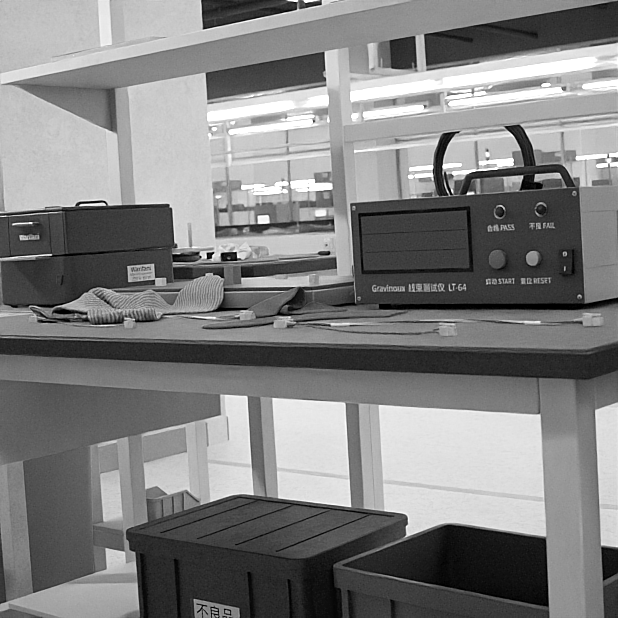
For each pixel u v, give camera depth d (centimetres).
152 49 201.7
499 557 191.5
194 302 183.0
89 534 264.0
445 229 156.2
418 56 949.3
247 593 188.8
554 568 110.9
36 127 419.8
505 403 113.1
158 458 460.0
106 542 278.4
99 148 441.9
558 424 109.7
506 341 114.6
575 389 108.5
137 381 146.3
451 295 156.5
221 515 212.2
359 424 240.7
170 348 137.7
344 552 188.4
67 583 234.1
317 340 126.5
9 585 236.6
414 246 159.6
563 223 145.4
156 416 197.2
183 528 204.4
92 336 147.9
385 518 203.4
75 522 260.9
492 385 113.9
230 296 179.3
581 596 109.3
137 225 224.8
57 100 237.5
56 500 256.7
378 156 2006.1
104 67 214.9
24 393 176.8
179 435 468.9
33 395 178.1
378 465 274.4
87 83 235.9
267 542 192.2
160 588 200.9
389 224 161.9
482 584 194.1
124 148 248.6
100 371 150.6
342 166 238.8
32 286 217.0
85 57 212.9
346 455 446.4
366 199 2022.4
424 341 119.1
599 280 147.2
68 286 211.7
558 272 146.3
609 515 336.0
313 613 183.9
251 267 238.7
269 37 192.1
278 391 131.5
